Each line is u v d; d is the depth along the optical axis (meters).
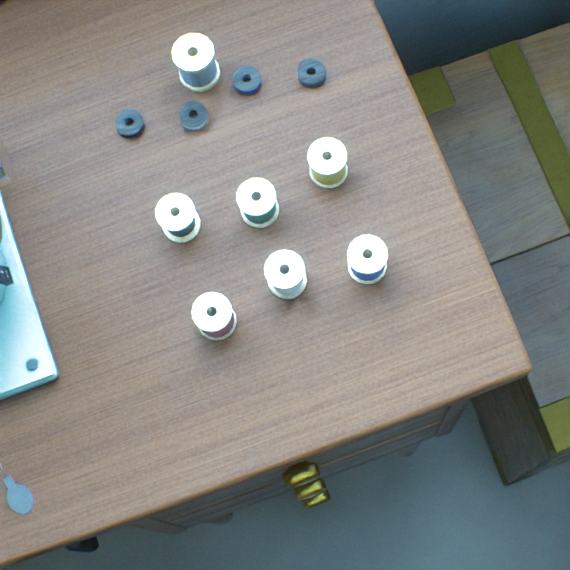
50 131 0.895
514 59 1.226
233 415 0.838
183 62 0.858
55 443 0.841
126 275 0.866
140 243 0.871
